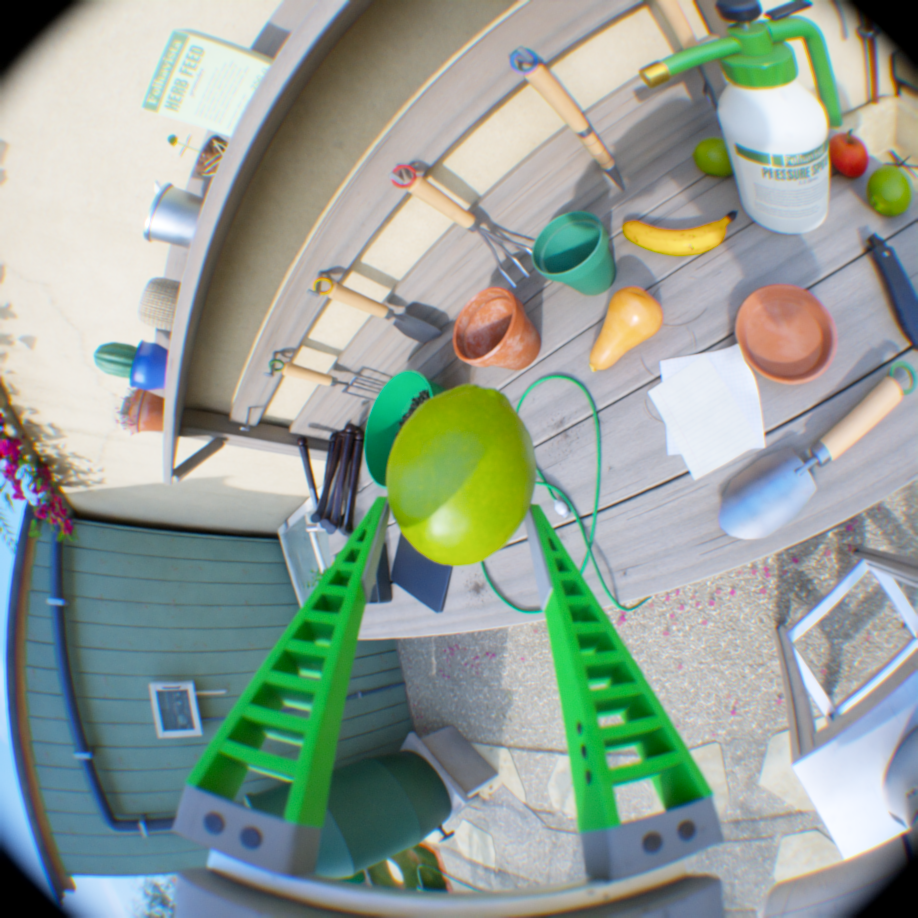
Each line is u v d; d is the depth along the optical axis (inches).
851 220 6.62
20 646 21.14
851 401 7.81
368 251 20.22
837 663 20.83
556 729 46.89
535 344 19.02
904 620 13.79
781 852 13.09
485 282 23.36
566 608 3.68
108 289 14.38
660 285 14.53
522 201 17.47
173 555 52.61
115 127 6.13
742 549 10.75
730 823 21.60
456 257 20.87
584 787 2.08
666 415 13.91
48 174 5.34
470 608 20.63
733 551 11.01
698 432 12.76
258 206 14.78
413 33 7.92
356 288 22.85
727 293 11.96
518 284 21.70
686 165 12.98
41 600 27.99
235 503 53.13
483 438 4.26
